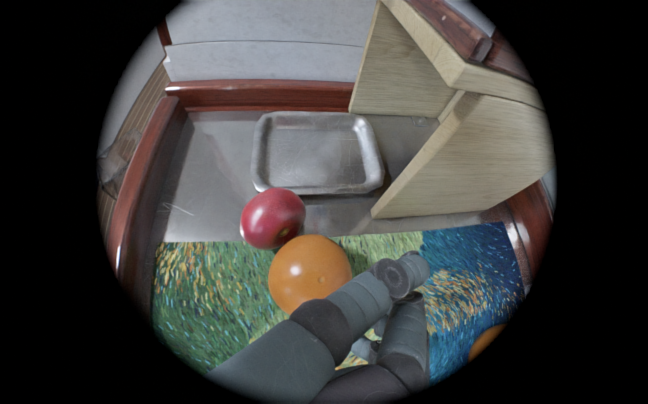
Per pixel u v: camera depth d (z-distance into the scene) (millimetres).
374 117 365
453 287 230
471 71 83
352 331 59
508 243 268
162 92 1585
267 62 305
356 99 334
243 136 308
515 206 287
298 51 295
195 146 289
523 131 124
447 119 125
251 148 299
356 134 337
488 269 246
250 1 226
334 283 157
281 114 314
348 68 328
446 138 128
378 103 346
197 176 265
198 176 265
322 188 257
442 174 170
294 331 52
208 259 215
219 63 294
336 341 53
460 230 270
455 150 139
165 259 208
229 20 242
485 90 93
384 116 370
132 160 221
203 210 243
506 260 254
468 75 85
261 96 329
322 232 248
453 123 120
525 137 131
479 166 164
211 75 310
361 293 68
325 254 166
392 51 264
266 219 181
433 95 337
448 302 221
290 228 208
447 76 91
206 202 249
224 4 223
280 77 331
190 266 209
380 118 366
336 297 66
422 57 274
